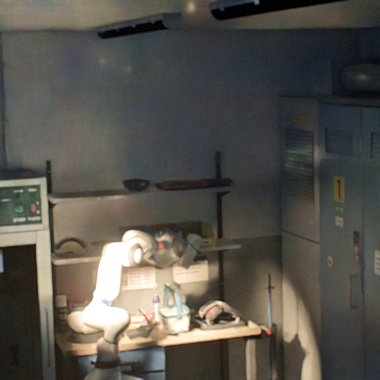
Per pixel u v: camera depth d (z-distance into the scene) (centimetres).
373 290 481.5
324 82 566.5
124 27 448.0
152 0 320.2
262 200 587.9
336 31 592.9
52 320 494.3
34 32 532.2
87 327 510.6
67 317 517.3
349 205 500.0
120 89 551.5
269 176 587.8
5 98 530.6
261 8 295.8
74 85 542.5
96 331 515.0
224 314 559.5
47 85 537.5
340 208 509.7
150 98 558.0
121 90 551.8
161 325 546.1
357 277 496.7
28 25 465.5
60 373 548.7
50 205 540.0
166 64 559.1
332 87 558.7
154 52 556.0
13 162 535.5
